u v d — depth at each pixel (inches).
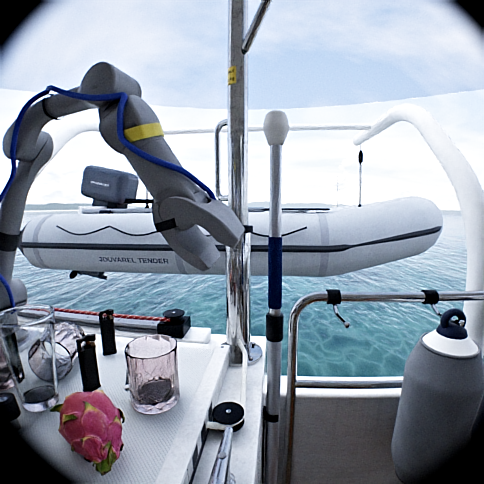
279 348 20.47
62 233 65.44
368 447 28.97
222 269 63.53
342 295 26.09
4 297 20.18
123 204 93.67
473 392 18.30
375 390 29.23
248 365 23.34
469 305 32.06
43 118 16.79
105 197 88.96
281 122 18.66
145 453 12.00
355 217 62.33
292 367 27.09
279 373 20.70
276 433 21.07
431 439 19.40
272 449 21.11
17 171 18.45
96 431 10.51
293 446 29.87
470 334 31.72
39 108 16.50
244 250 23.59
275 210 19.64
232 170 23.22
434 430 19.30
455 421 18.57
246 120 23.20
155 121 15.29
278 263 19.91
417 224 64.90
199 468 12.99
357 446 29.09
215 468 11.32
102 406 11.65
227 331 24.60
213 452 14.13
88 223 66.22
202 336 26.48
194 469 12.53
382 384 26.48
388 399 28.27
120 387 17.20
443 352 20.19
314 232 59.43
